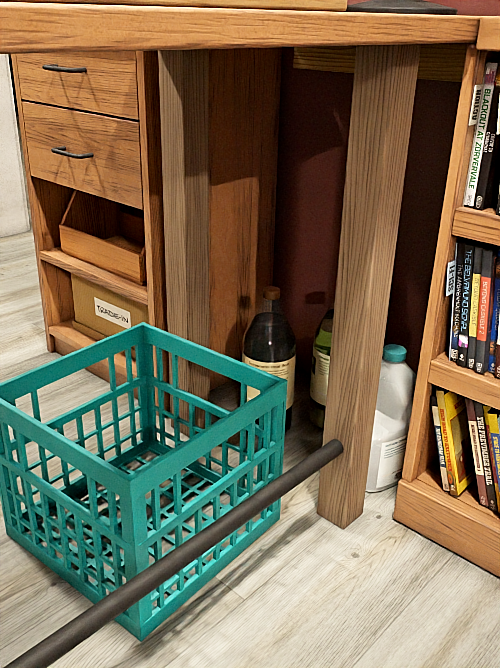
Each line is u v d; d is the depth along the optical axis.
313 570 1.053
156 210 1.257
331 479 1.118
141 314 1.463
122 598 0.782
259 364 1.302
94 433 1.197
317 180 1.432
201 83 1.102
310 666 0.897
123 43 0.477
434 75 1.146
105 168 1.300
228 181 1.376
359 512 1.162
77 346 1.599
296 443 1.365
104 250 1.446
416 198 1.282
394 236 0.947
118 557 0.897
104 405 1.482
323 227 1.459
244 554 1.081
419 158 1.253
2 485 1.057
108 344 1.158
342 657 0.911
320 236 1.473
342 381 1.033
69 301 1.694
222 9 0.532
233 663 0.899
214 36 0.532
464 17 0.787
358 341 0.986
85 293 1.586
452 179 0.903
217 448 1.344
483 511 1.059
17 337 1.781
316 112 1.380
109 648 0.916
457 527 1.068
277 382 1.042
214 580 1.030
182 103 1.087
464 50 1.098
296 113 1.415
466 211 0.905
